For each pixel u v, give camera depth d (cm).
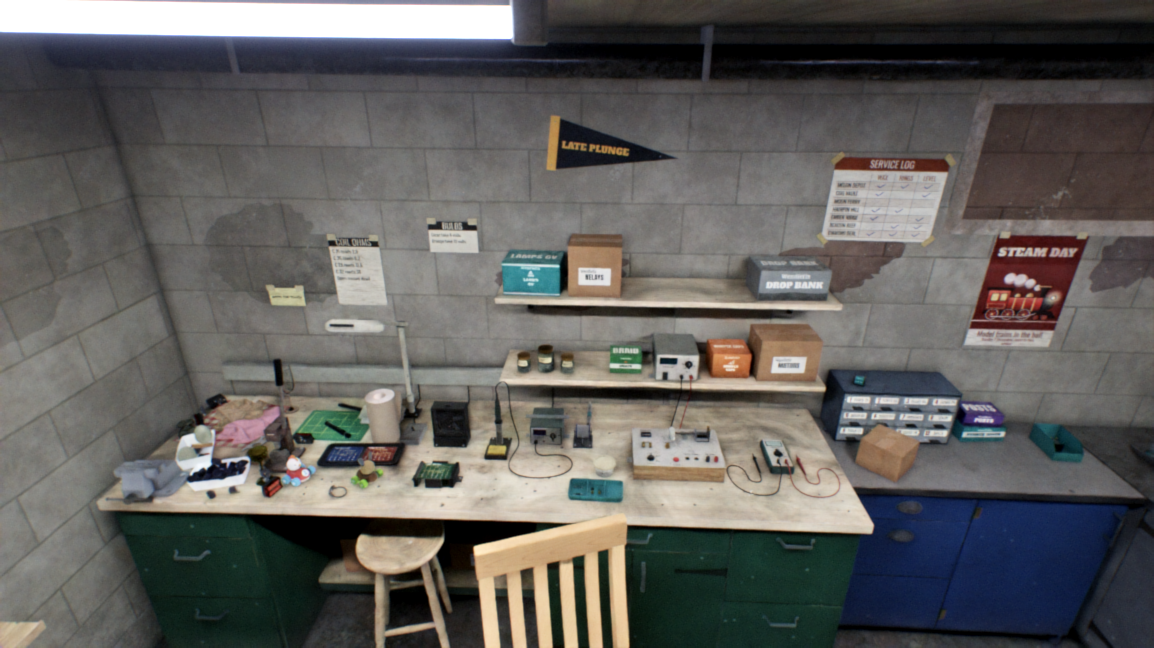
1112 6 133.2
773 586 220.9
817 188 229.2
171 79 222.9
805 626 228.6
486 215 238.9
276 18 57.2
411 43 200.8
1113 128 216.4
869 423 251.2
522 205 236.6
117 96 226.3
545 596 182.5
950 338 252.6
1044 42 206.1
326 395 277.5
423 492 216.6
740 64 196.7
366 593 285.3
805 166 226.0
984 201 228.6
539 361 241.2
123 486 207.6
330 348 267.1
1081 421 266.3
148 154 234.7
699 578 220.9
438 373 265.5
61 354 212.1
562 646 238.8
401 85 220.1
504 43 200.1
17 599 199.2
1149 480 232.1
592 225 238.8
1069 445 247.5
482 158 229.7
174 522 220.0
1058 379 258.3
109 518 234.2
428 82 219.3
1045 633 257.1
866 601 254.4
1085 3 124.7
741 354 235.5
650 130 222.9
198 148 232.9
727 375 239.5
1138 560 230.8
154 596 236.4
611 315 254.7
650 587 223.8
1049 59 192.8
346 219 242.1
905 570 246.3
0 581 193.6
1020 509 231.1
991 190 226.9
